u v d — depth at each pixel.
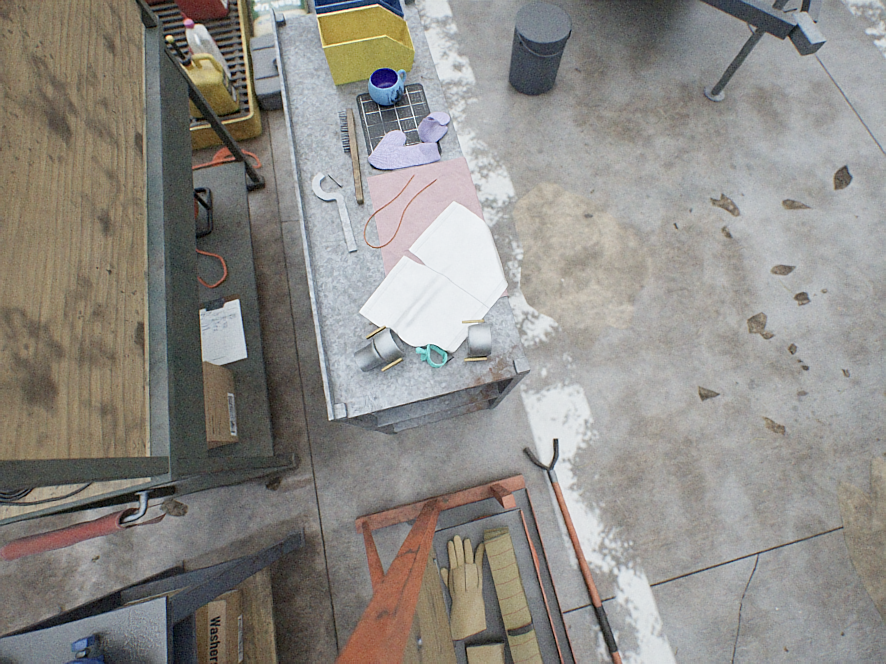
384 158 1.169
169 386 1.011
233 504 1.724
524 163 2.268
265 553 1.370
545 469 1.746
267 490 1.742
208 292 1.800
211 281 1.817
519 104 2.400
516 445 1.802
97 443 0.778
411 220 1.123
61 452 0.703
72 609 1.195
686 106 2.400
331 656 1.557
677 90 2.438
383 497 1.735
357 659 0.392
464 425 1.828
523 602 1.109
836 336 1.958
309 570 1.648
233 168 2.006
